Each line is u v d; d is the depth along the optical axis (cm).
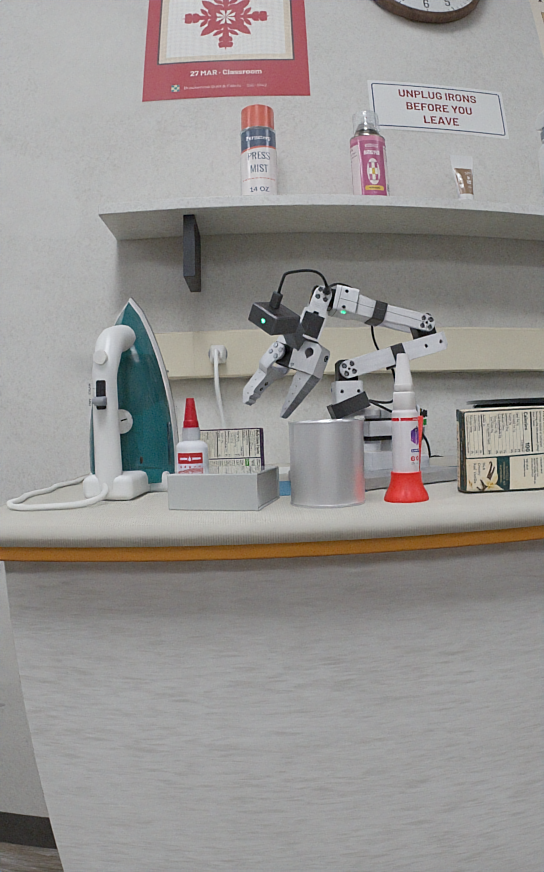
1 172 114.7
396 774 63.7
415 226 113.7
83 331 116.7
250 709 62.6
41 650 61.3
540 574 63.8
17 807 118.4
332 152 118.1
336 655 62.9
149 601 61.8
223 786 62.7
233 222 109.5
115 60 115.2
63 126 115.1
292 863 63.5
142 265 116.9
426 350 79.4
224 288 117.8
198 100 116.4
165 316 117.4
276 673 62.6
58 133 115.1
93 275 116.5
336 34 117.4
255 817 63.0
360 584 62.8
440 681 63.6
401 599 63.1
